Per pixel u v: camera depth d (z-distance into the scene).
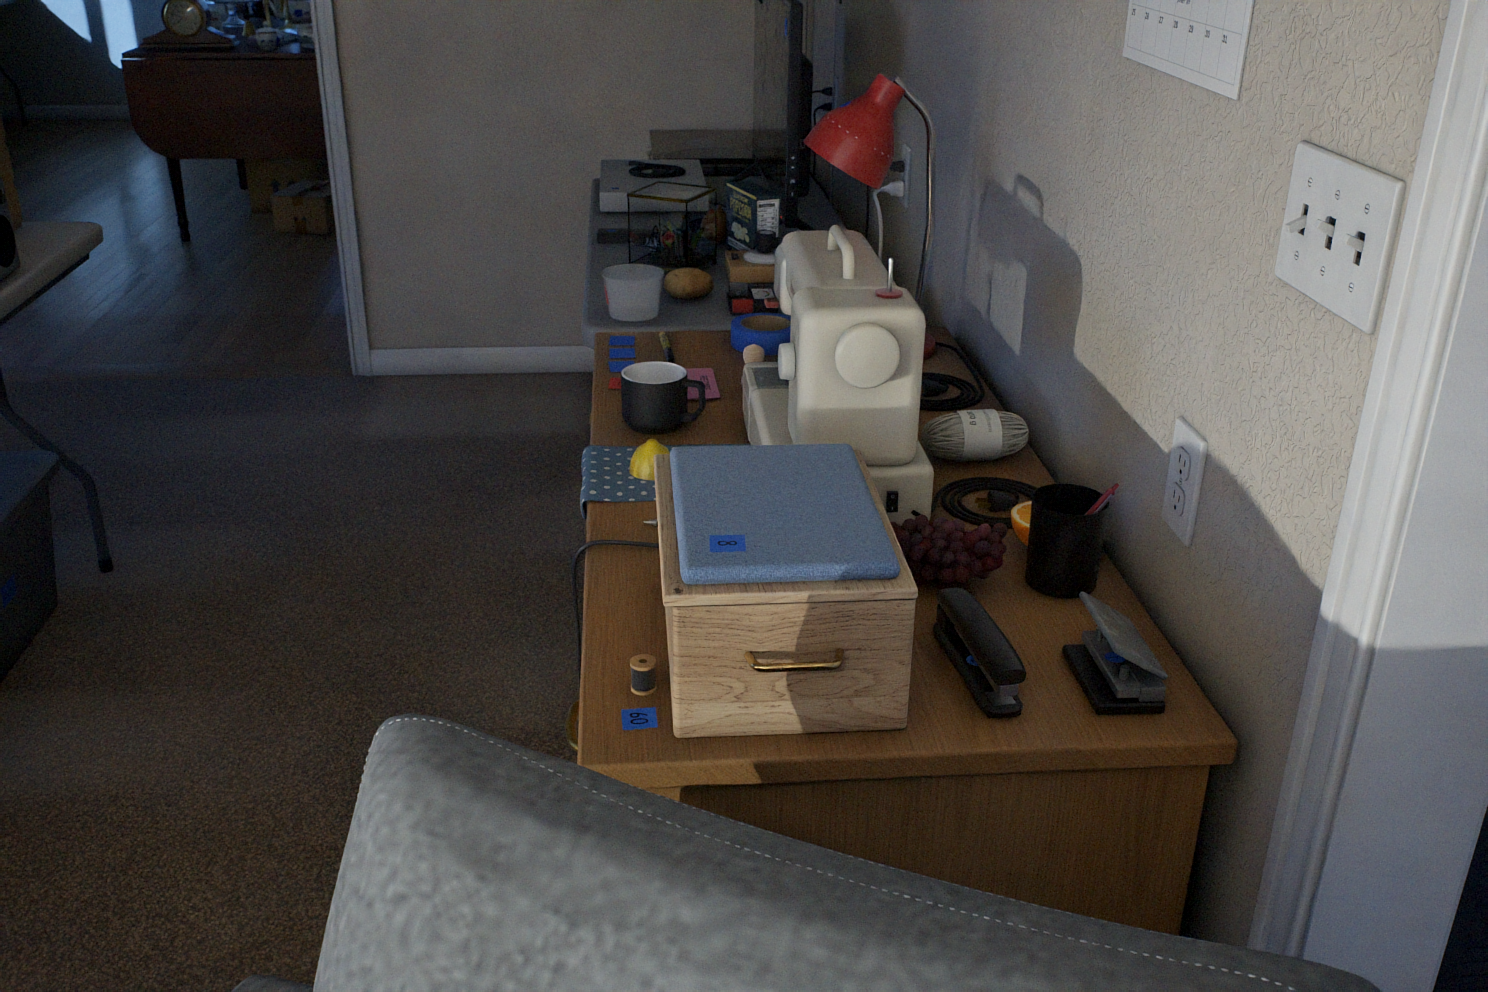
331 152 3.949
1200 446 1.323
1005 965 0.715
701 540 1.212
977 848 1.272
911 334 1.490
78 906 2.091
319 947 2.019
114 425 3.844
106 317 4.735
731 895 0.765
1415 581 1.004
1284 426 1.164
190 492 3.448
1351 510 1.028
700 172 3.226
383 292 4.141
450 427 3.860
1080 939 0.734
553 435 3.815
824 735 1.226
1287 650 1.169
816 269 1.616
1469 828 1.108
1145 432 1.477
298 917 2.075
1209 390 1.312
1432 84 0.940
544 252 4.131
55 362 4.312
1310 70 1.105
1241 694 1.259
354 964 0.799
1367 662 1.037
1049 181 1.787
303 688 2.644
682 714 1.207
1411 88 0.965
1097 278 1.615
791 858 0.800
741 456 1.384
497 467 3.611
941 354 2.178
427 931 0.781
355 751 2.461
